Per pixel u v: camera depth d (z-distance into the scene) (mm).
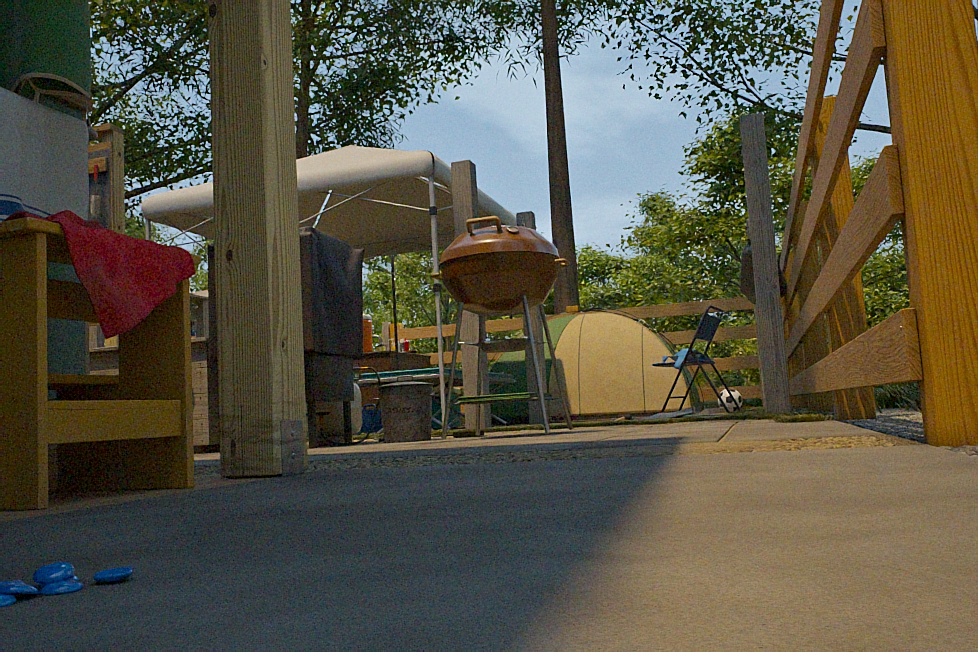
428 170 5868
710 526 705
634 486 1100
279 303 1870
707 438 2444
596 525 753
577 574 534
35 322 1335
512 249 3721
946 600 413
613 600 456
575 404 8113
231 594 536
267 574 602
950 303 1524
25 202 1644
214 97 1919
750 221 5103
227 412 1844
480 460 1991
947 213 1537
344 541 747
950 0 1563
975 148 1531
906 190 1595
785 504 821
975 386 1501
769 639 364
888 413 4001
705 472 1252
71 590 576
